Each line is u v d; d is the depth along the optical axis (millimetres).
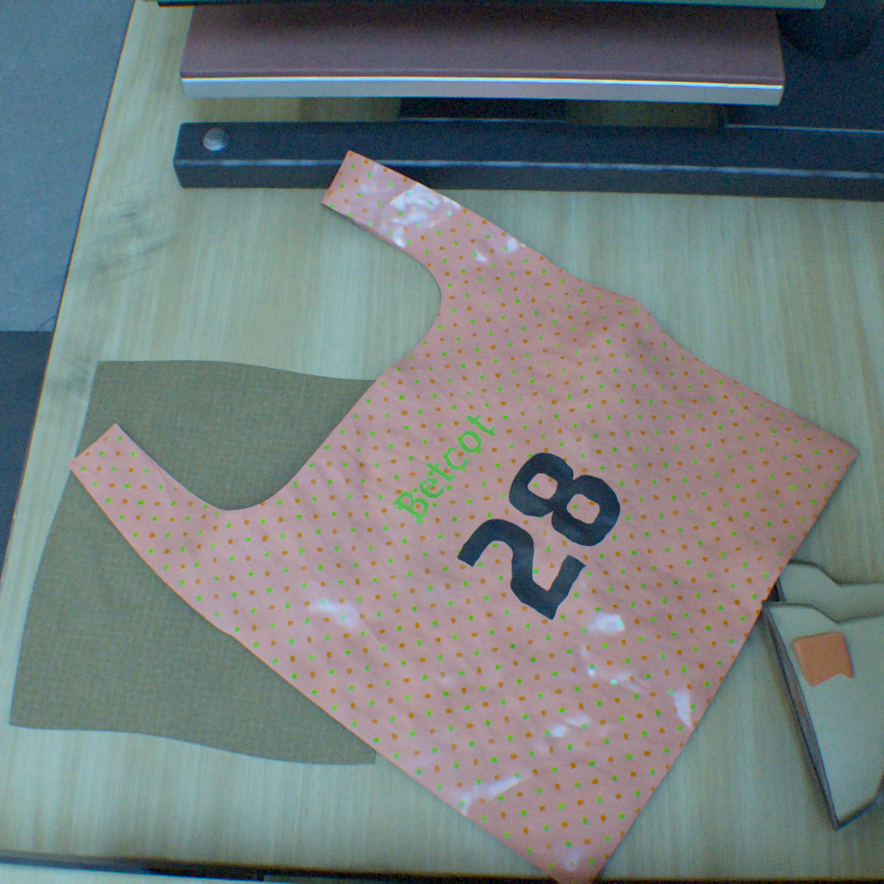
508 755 669
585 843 643
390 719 679
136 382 787
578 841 643
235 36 758
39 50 1993
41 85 1955
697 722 677
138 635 709
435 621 706
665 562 721
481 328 797
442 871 646
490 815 654
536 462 743
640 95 751
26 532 741
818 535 730
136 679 697
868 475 748
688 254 825
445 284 814
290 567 716
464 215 826
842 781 630
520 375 779
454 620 706
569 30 754
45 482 756
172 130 885
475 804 658
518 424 762
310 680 691
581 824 647
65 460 763
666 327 799
